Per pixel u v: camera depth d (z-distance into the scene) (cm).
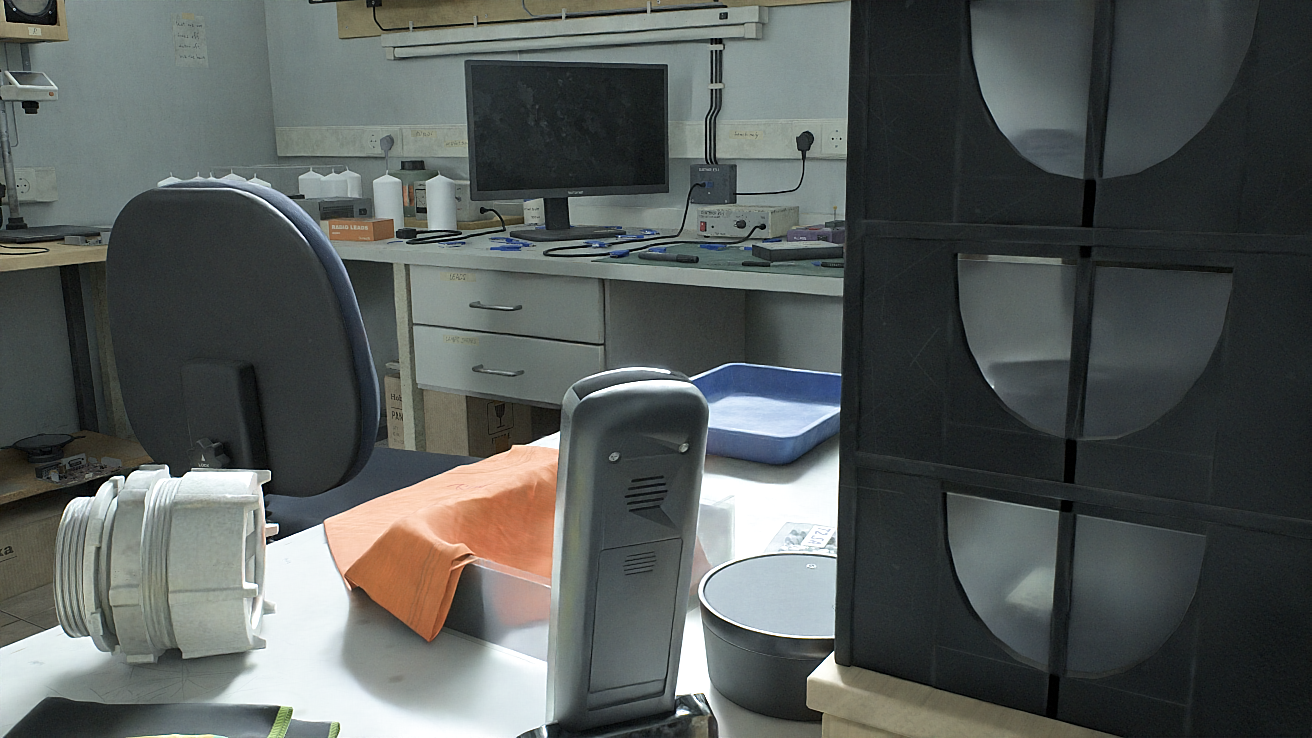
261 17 341.9
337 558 71.1
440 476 87.3
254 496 56.4
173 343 153.5
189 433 152.7
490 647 59.1
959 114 32.4
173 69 318.4
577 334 213.8
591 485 36.5
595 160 251.8
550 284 215.1
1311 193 28.0
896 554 36.1
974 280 187.7
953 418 34.3
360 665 57.3
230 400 148.3
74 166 296.8
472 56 302.5
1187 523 31.1
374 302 341.2
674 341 232.8
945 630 35.7
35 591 251.2
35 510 257.6
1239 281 29.3
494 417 280.1
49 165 291.0
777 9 252.6
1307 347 28.7
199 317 150.3
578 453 36.3
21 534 248.1
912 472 35.1
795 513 79.2
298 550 73.2
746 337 273.1
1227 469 30.3
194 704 49.7
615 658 40.3
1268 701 30.9
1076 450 32.4
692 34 258.7
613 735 41.3
